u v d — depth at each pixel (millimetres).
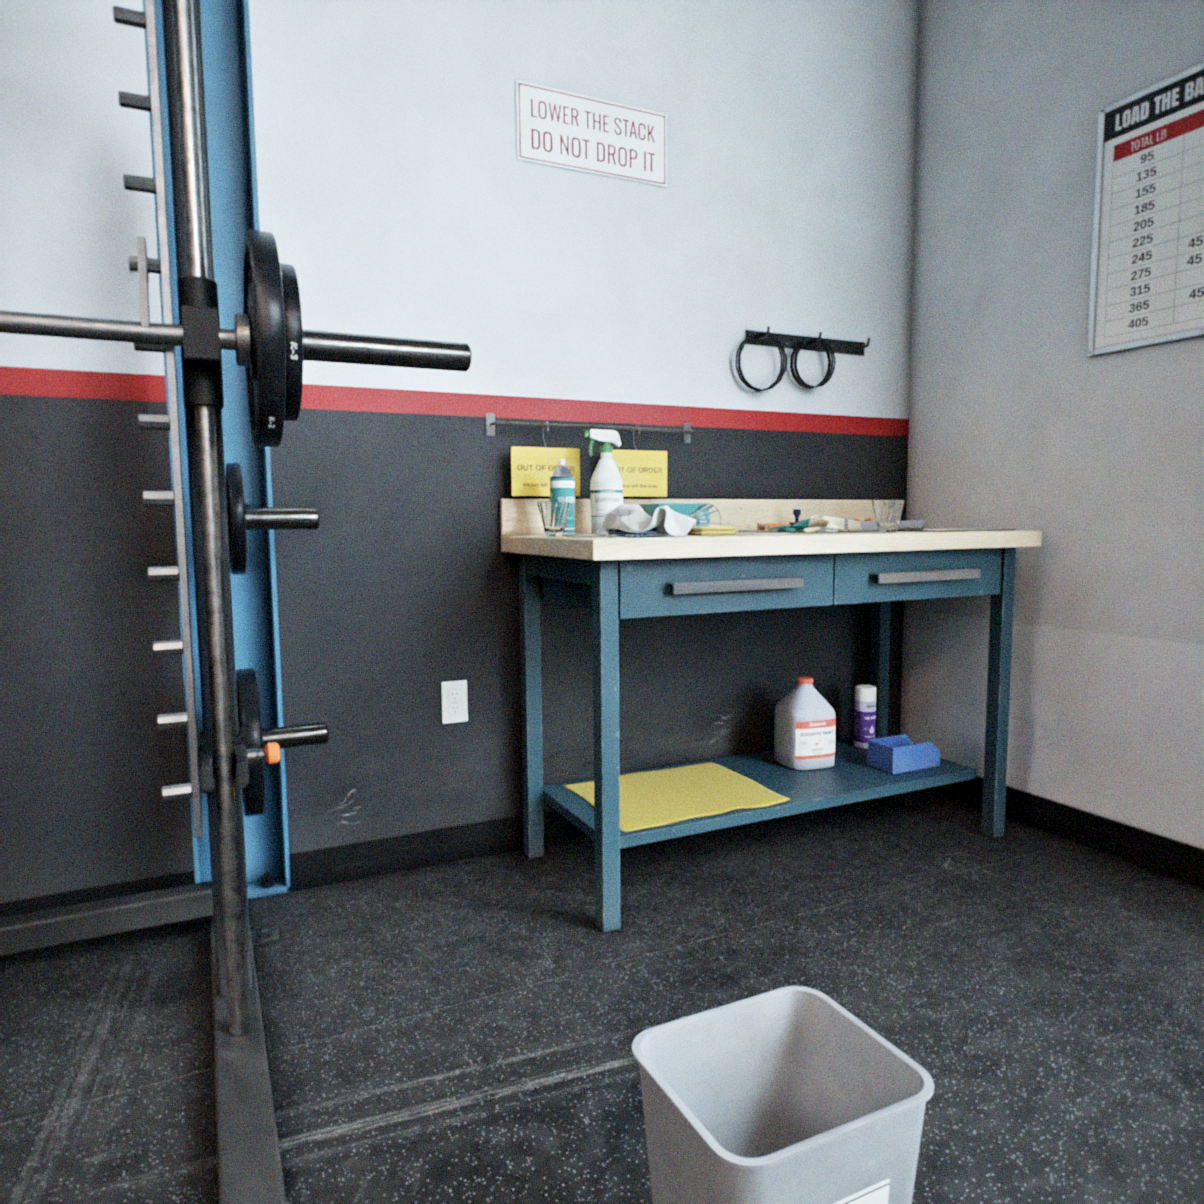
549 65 2253
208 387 1345
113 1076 1434
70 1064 1467
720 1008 1033
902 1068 933
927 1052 1479
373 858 2229
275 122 1980
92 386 1867
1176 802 2169
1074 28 2308
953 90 2676
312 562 2101
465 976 1740
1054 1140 1268
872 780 2404
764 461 2665
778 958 1800
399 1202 1163
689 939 1885
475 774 2337
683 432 2472
